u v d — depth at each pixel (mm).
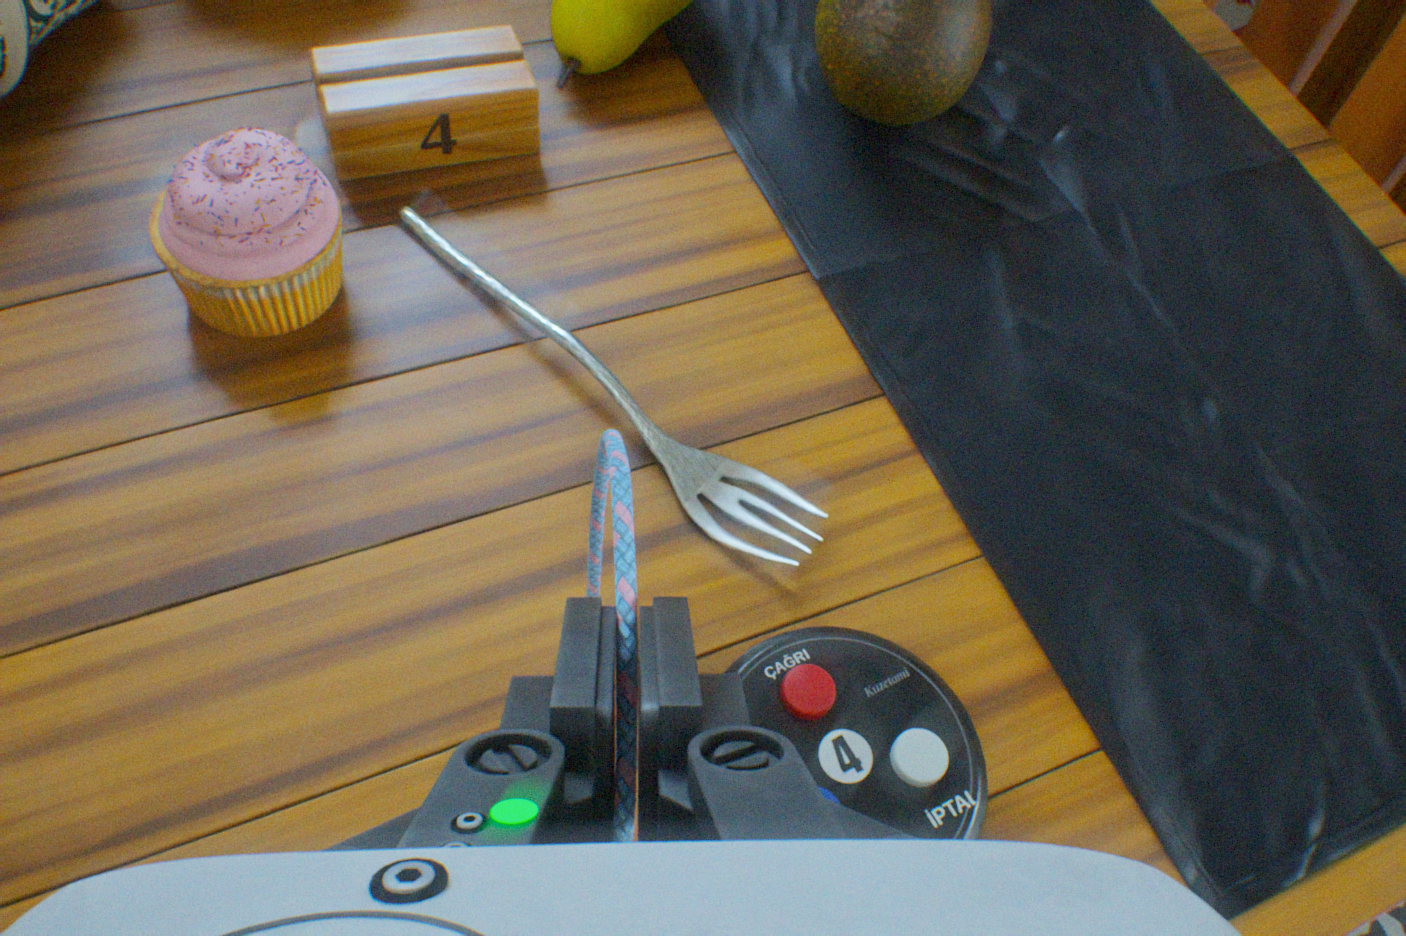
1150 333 456
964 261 464
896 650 340
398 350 406
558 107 483
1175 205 498
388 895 86
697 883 89
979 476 408
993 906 87
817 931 82
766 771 122
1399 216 518
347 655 344
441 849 95
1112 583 392
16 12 408
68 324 394
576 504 382
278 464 375
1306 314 474
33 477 361
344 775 325
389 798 323
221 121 454
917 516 397
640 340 423
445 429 391
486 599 359
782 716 324
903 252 462
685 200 464
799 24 532
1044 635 378
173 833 311
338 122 422
